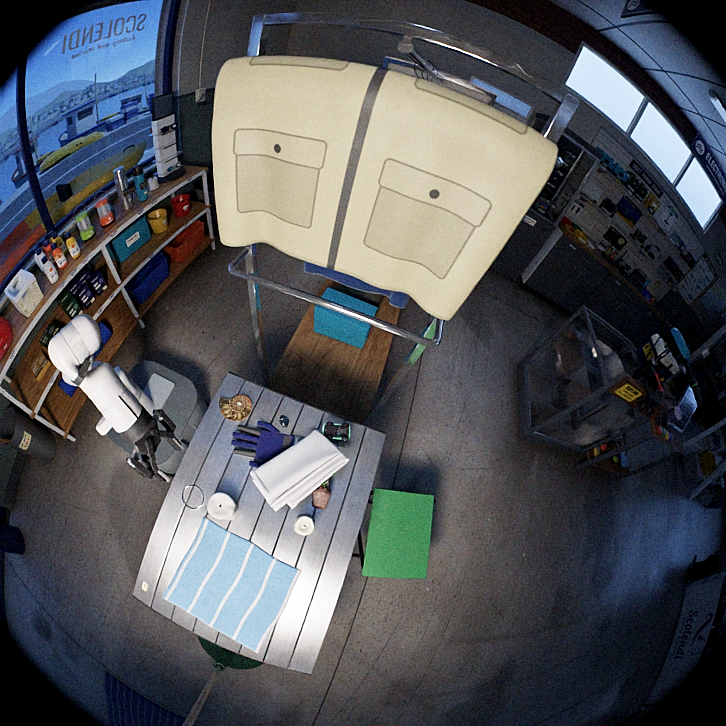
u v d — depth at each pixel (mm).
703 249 1504
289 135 292
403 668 843
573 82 1207
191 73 993
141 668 426
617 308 2384
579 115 1442
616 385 1061
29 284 546
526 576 1235
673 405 1357
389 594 1101
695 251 1624
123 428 350
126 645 487
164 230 1460
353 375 1490
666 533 1508
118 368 774
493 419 1816
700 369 2466
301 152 311
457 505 1442
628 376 1002
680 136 811
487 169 275
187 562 505
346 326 1456
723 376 2436
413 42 1426
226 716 414
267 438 741
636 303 2238
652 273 2267
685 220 1473
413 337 598
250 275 583
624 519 1558
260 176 361
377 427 1601
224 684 578
